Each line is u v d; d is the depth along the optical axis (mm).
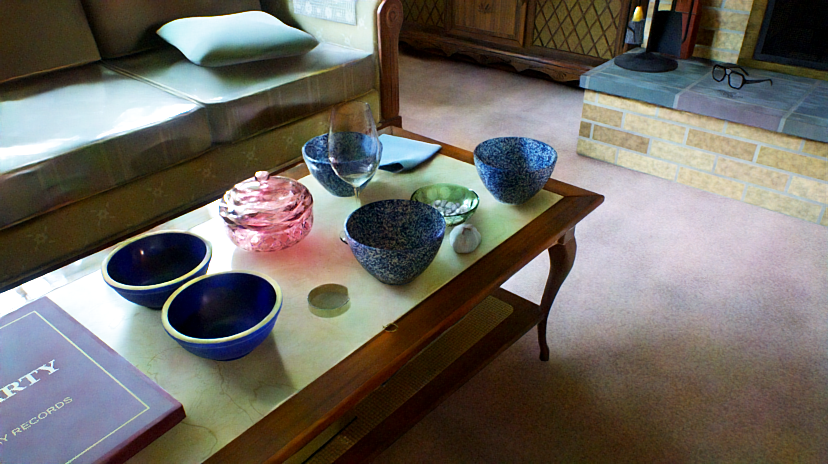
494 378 1312
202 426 697
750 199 1921
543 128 2481
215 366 778
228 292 841
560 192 1159
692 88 1972
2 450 641
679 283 1588
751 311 1489
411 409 1062
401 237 969
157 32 1855
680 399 1255
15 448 642
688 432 1184
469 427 1202
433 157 1299
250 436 684
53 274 955
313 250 1002
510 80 3002
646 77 2073
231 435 685
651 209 1914
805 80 2022
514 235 1032
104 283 933
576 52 2675
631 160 2136
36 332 799
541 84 2945
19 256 1328
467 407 1245
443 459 1140
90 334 794
